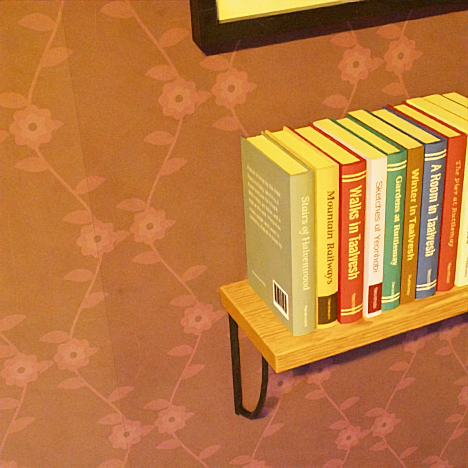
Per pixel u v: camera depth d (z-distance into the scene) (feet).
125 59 2.565
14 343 2.832
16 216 2.639
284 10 2.660
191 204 2.884
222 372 3.269
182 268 2.982
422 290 2.929
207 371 3.236
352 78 2.933
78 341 2.934
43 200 2.653
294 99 2.873
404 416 3.836
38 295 2.791
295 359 2.745
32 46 2.434
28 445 3.038
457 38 3.045
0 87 2.446
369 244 2.723
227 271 3.070
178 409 3.258
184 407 3.266
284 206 2.599
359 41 2.880
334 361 3.497
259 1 2.626
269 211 2.723
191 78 2.682
